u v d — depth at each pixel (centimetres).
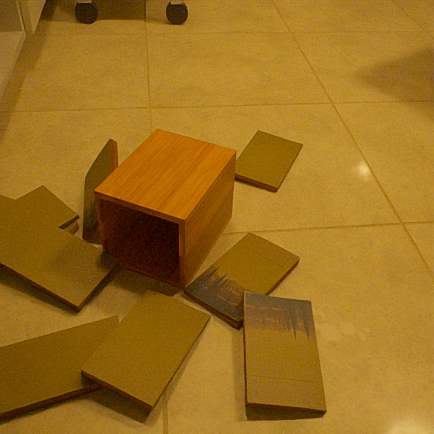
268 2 183.7
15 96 125.6
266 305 76.7
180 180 78.6
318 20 172.6
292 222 95.2
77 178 102.3
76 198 97.7
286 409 66.6
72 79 133.5
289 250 89.6
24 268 79.5
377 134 119.7
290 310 76.9
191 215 73.9
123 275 83.6
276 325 74.4
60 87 130.0
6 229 86.4
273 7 180.1
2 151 108.1
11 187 99.3
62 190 99.3
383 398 69.2
